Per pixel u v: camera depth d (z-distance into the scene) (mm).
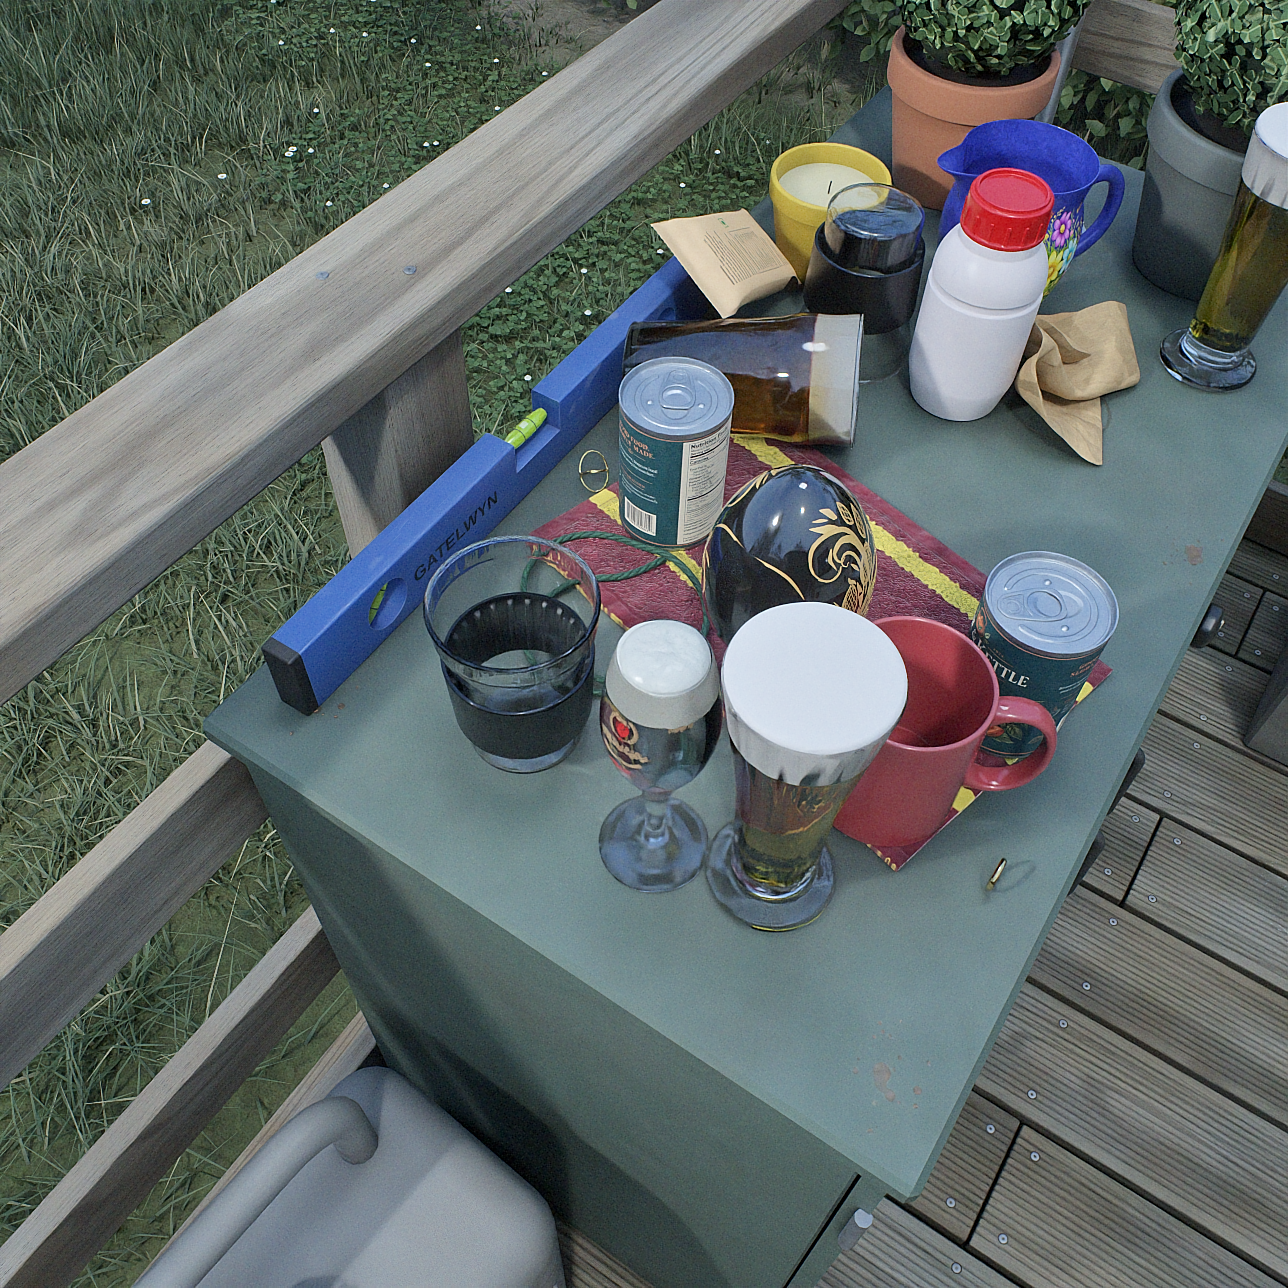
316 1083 1286
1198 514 799
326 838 739
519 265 716
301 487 2480
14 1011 692
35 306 2762
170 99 3413
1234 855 1477
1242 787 1536
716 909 621
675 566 753
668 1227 947
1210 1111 1293
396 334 647
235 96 3405
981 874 637
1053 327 819
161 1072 908
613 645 721
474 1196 775
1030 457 827
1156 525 792
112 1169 873
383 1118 802
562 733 633
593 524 773
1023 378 815
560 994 681
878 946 611
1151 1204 1235
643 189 3095
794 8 871
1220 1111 1293
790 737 469
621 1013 600
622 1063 705
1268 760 1562
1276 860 1475
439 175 731
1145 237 932
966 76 934
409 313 653
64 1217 847
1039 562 632
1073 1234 1216
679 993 594
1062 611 612
